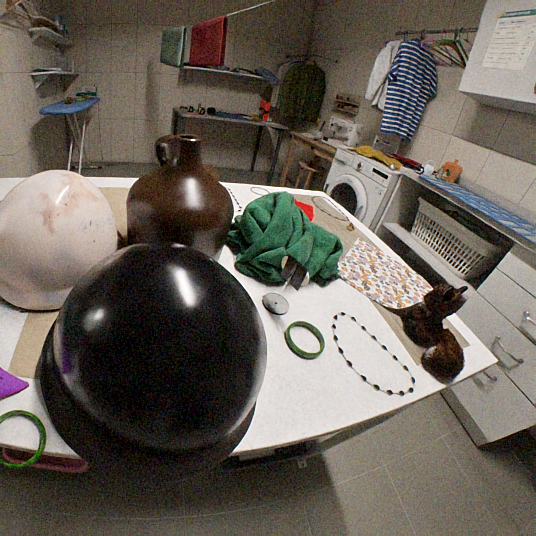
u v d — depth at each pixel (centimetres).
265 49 254.1
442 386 21.2
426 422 64.4
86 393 19.0
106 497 63.1
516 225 51.9
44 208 33.8
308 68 222.6
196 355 16.3
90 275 23.3
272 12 226.6
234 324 17.8
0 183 80.2
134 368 16.7
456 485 39.9
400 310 35.1
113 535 52.3
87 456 21.0
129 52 267.5
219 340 16.8
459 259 79.5
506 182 67.6
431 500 39.9
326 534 43.7
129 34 255.2
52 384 25.5
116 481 68.0
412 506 41.1
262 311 38.0
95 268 23.9
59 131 293.3
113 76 284.3
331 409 23.3
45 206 33.9
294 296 40.5
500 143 68.4
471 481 38.4
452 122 97.2
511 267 48.7
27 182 36.3
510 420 37.2
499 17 43.6
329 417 22.5
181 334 16.8
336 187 164.9
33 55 188.0
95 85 290.6
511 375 41.7
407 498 43.9
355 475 57.4
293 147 251.4
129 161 347.4
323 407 23.8
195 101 298.8
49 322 35.9
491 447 43.9
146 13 240.4
